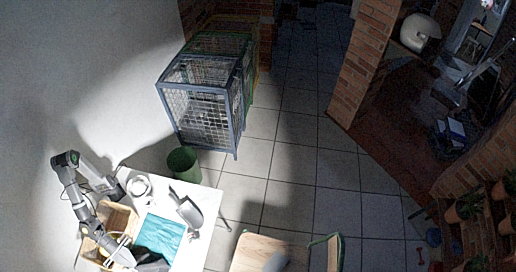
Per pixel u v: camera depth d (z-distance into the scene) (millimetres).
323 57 2933
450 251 989
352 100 1885
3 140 418
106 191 851
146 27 1112
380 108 2335
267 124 2166
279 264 1009
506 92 2015
